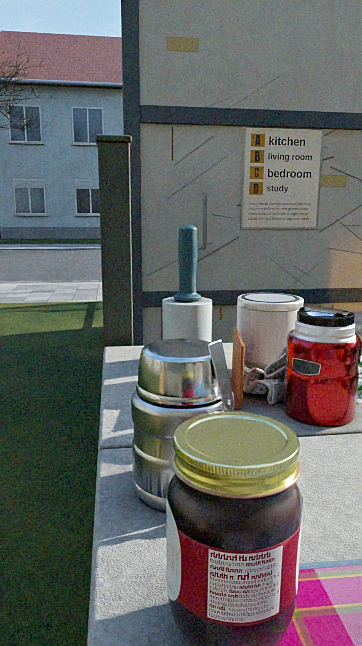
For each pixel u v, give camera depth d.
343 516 0.423
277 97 1.799
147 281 1.879
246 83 1.773
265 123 1.801
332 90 1.822
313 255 1.953
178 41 1.709
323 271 1.974
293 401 0.615
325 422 0.598
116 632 0.304
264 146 1.826
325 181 1.894
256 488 0.247
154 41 1.698
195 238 0.810
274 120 1.803
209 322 0.829
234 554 0.250
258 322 0.730
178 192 1.823
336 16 1.767
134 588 0.340
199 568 0.258
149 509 0.431
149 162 1.784
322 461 0.516
